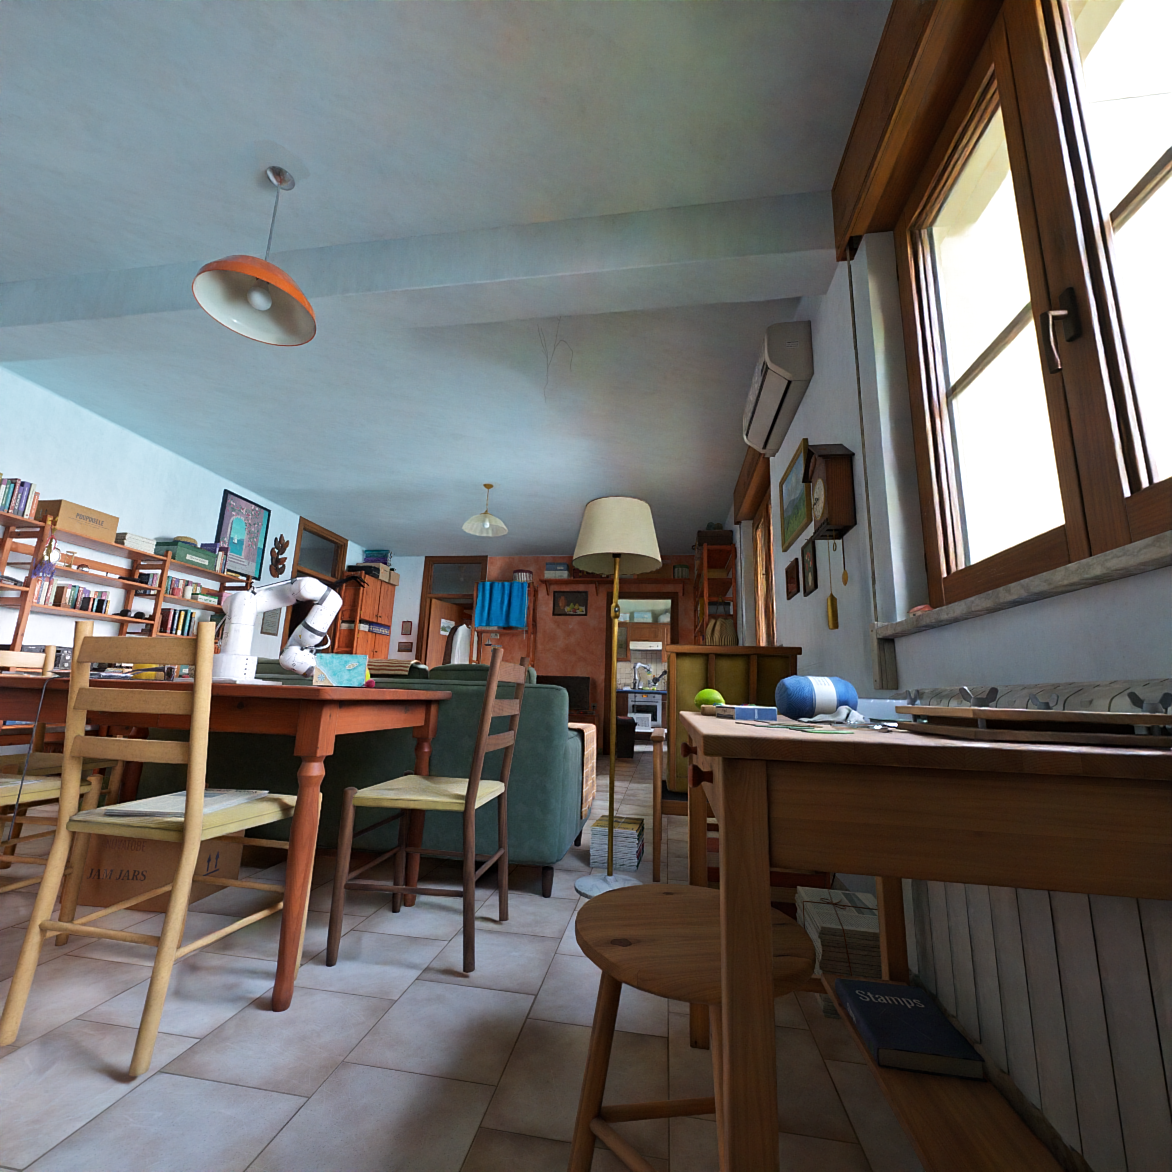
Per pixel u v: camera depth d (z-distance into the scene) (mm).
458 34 1640
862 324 1852
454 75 1750
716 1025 612
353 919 1756
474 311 2447
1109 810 465
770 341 2525
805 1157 896
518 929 1725
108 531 3865
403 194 2176
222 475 5186
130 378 3574
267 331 2183
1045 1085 780
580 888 2061
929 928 1131
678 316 2815
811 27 1593
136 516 4385
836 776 504
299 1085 1018
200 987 1333
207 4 1589
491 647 7562
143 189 2195
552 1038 1183
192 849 1114
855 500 1918
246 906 1829
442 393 3622
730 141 1925
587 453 4440
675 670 2395
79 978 1354
